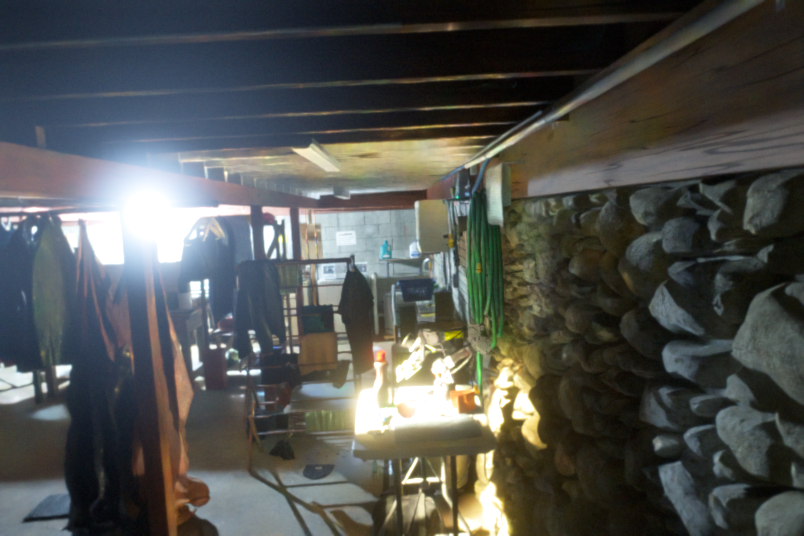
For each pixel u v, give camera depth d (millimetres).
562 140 1772
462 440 2248
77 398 3164
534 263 2304
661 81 1114
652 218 1235
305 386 6158
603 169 1442
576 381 1890
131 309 2591
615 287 1434
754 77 832
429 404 2632
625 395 1515
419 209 5697
